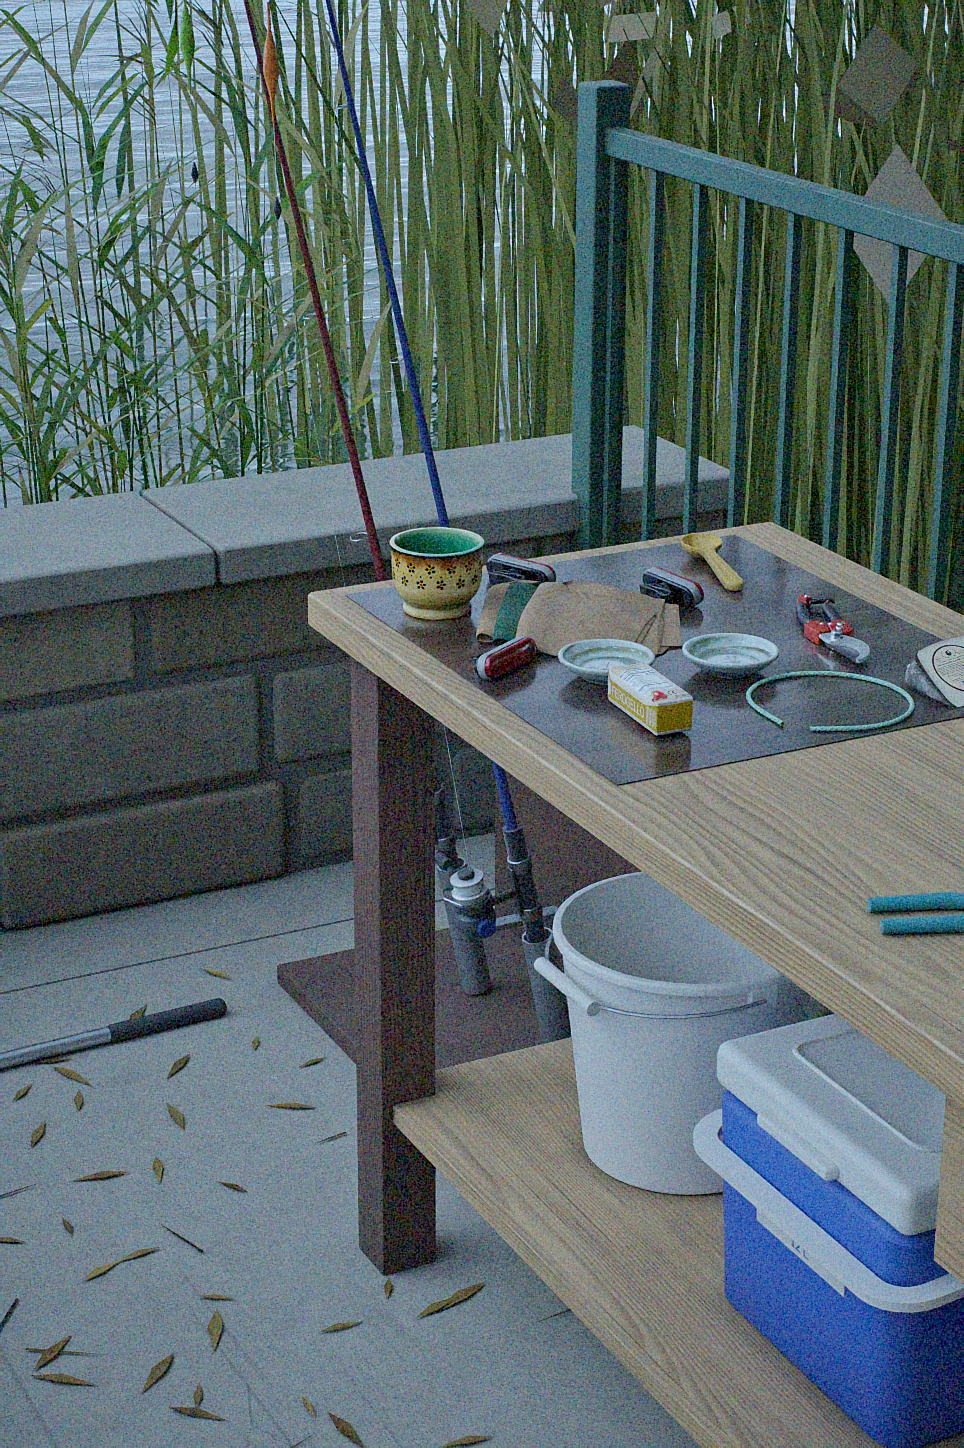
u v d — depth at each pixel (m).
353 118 2.985
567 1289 2.744
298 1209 3.299
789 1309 2.598
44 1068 3.626
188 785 4.073
